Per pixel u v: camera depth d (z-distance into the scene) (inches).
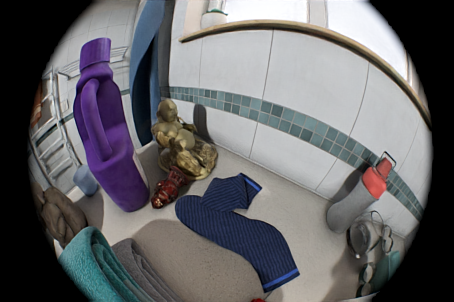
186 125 12.06
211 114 13.05
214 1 7.50
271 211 7.80
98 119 2.86
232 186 8.48
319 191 9.06
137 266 2.33
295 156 9.43
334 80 4.96
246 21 5.46
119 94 4.32
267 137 10.35
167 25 9.69
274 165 11.14
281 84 7.56
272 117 9.24
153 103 13.83
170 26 9.59
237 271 4.29
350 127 5.50
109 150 3.84
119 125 5.08
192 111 14.73
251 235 6.14
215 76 10.45
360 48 1.97
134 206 5.82
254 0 6.35
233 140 12.85
